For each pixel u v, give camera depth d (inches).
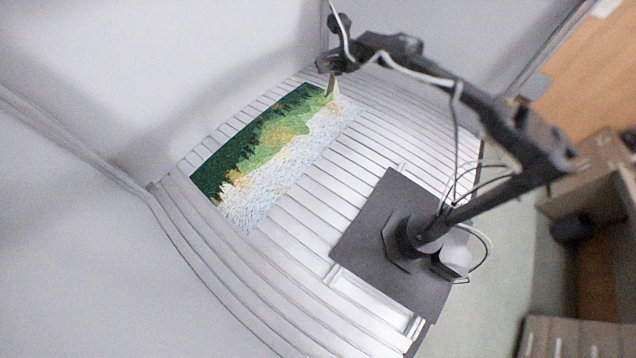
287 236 22.96
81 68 11.47
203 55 21.96
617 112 33.57
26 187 6.41
